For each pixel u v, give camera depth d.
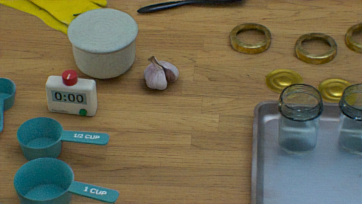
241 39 1.943
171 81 1.845
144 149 1.734
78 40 1.810
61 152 1.731
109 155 1.724
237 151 1.728
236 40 1.917
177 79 1.862
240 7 2.015
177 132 1.763
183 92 1.837
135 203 1.646
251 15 1.996
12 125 1.780
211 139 1.749
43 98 1.829
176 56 1.909
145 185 1.674
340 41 1.936
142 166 1.705
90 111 1.783
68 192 1.606
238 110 1.801
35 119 1.734
